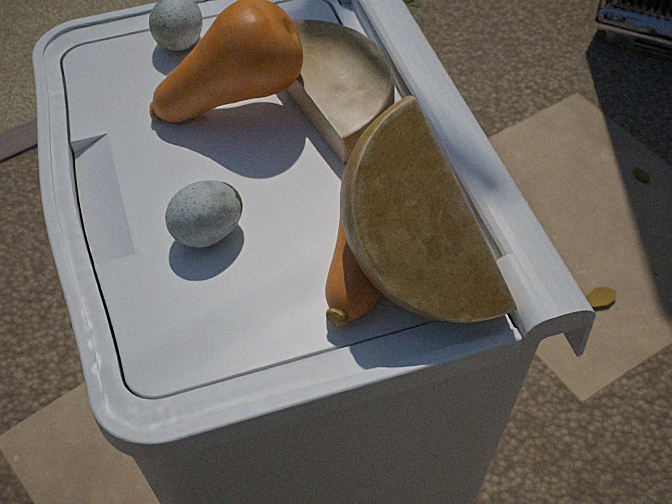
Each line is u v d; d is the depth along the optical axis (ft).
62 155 2.135
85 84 2.297
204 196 1.864
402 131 1.677
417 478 2.238
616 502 3.497
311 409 1.715
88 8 5.584
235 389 1.722
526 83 5.044
